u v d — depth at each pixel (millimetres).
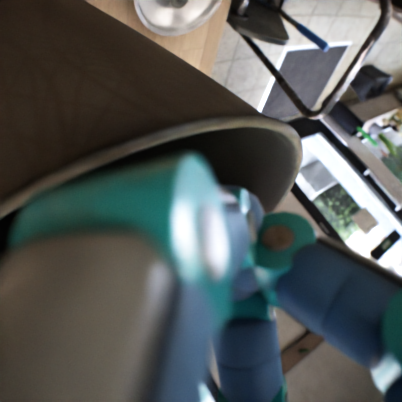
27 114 69
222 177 194
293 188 2514
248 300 61
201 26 409
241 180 181
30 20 103
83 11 123
